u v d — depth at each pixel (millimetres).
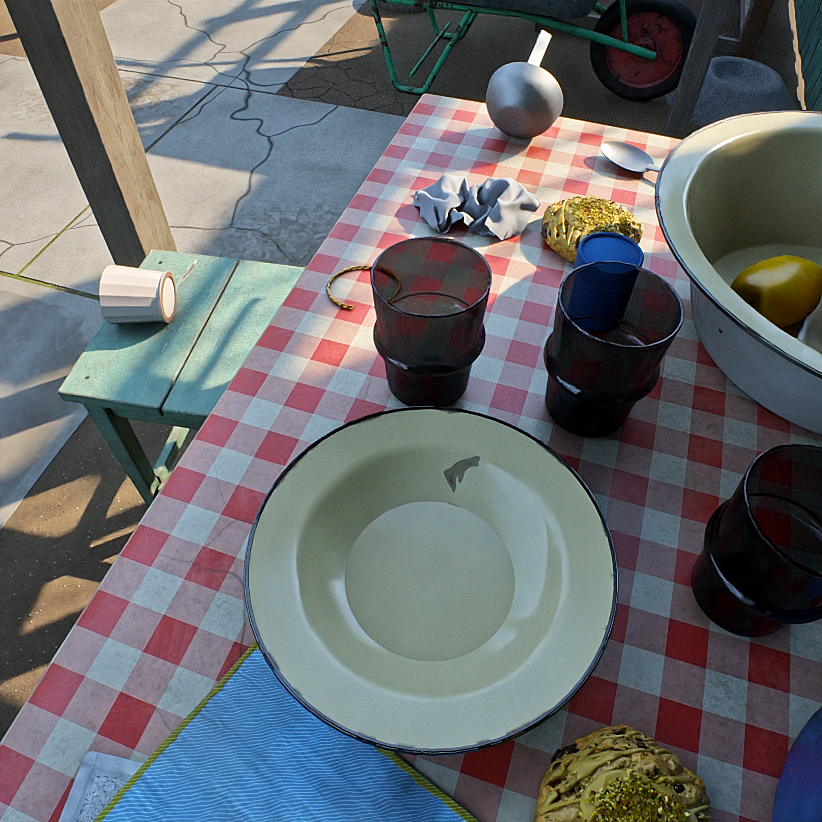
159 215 1246
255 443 487
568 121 767
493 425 450
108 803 338
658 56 2158
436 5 2083
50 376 1506
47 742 361
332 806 339
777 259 530
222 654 393
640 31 2117
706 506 455
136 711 372
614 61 2218
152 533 442
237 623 405
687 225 479
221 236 1814
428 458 447
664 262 613
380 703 344
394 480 446
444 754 325
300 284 592
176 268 1074
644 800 319
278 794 343
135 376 933
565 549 400
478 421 452
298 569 393
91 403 922
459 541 433
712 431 495
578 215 608
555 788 333
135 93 2319
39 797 344
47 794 345
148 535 441
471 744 328
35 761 355
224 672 387
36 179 1994
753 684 382
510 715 338
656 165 712
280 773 350
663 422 500
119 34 2631
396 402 511
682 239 466
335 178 1983
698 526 446
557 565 398
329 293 580
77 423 1424
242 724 367
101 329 990
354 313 570
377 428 450
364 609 405
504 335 554
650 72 2205
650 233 639
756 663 389
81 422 1426
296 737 363
